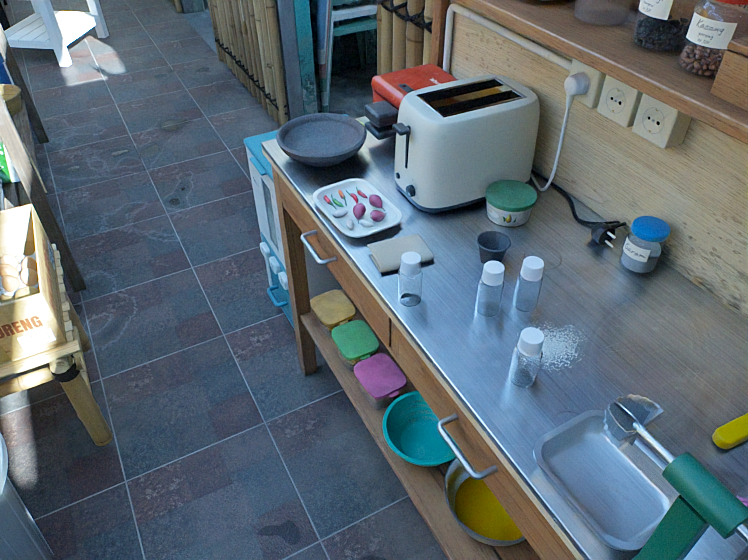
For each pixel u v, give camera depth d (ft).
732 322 3.100
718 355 2.934
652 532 2.162
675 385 2.799
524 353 2.652
